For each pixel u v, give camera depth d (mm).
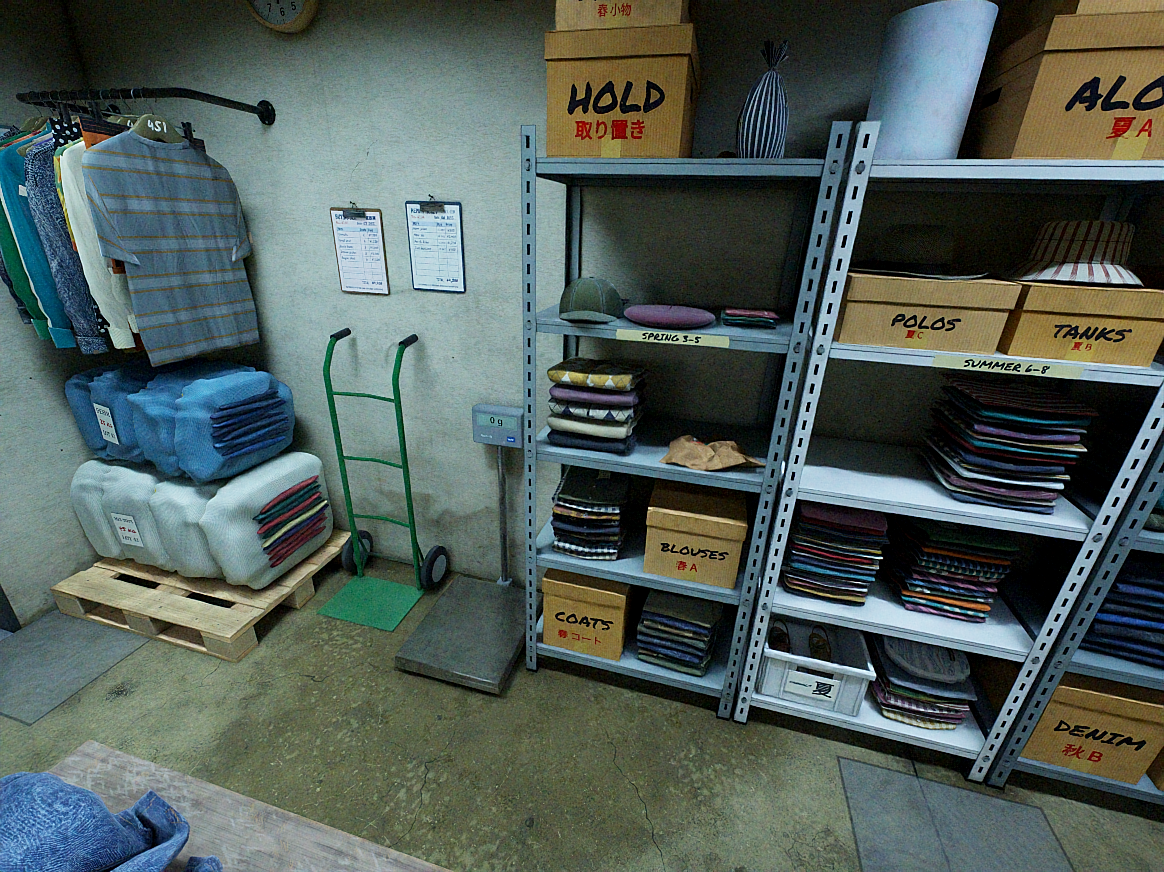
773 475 1405
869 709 1682
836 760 1652
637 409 1722
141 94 1608
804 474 1477
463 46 1625
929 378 1620
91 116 1631
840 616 1512
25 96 1735
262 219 2045
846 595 1546
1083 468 1579
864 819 1489
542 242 1785
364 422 2286
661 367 1836
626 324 1395
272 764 1582
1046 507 1304
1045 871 1381
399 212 1883
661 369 1839
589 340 1870
